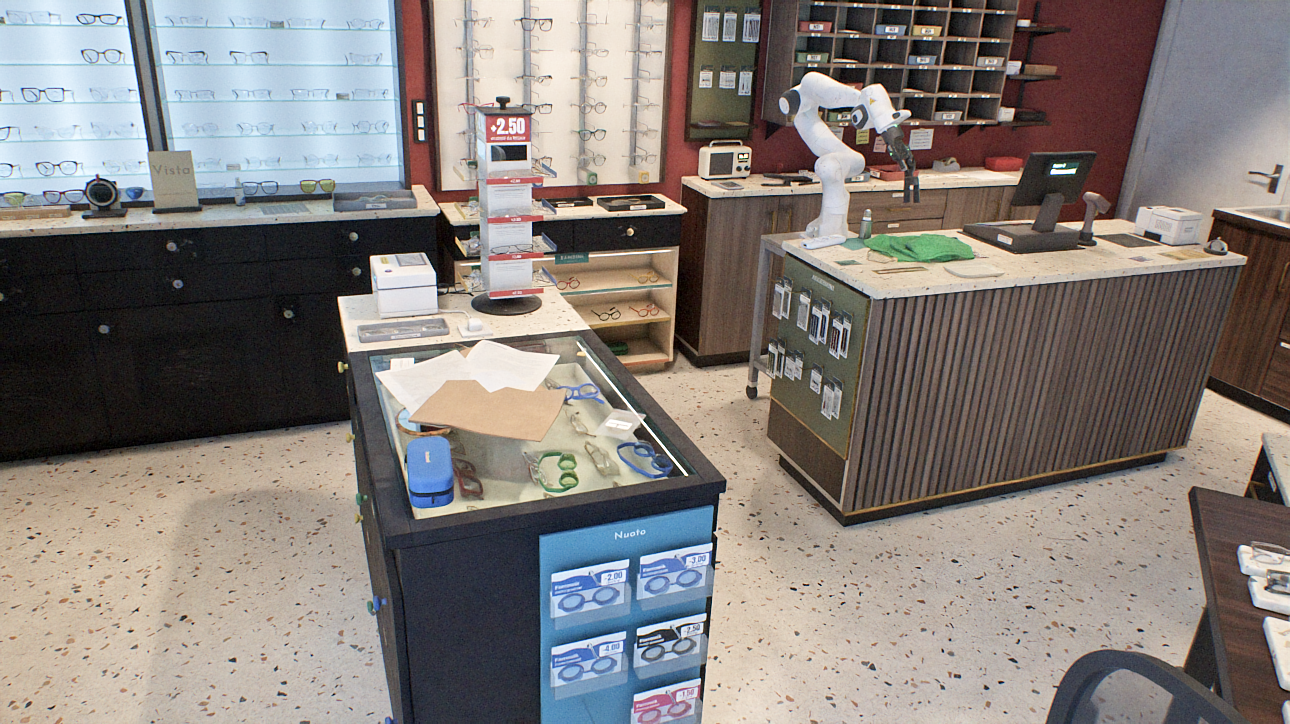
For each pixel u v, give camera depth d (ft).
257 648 8.133
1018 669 8.286
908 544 10.147
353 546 9.673
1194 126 16.232
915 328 9.455
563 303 8.686
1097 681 3.789
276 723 7.321
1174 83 16.511
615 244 13.122
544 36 12.580
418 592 5.143
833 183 11.849
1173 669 3.503
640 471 5.682
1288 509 6.411
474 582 5.259
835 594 9.240
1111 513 10.941
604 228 12.962
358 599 8.848
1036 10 15.449
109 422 11.078
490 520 5.136
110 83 10.840
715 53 13.585
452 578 5.192
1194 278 10.803
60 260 10.176
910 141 15.566
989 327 9.846
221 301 11.000
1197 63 16.040
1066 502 11.146
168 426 11.338
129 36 10.213
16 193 10.910
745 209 13.623
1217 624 5.200
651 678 6.037
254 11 11.115
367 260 11.468
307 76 11.618
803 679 8.063
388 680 7.070
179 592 8.819
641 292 14.726
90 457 11.182
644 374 14.346
